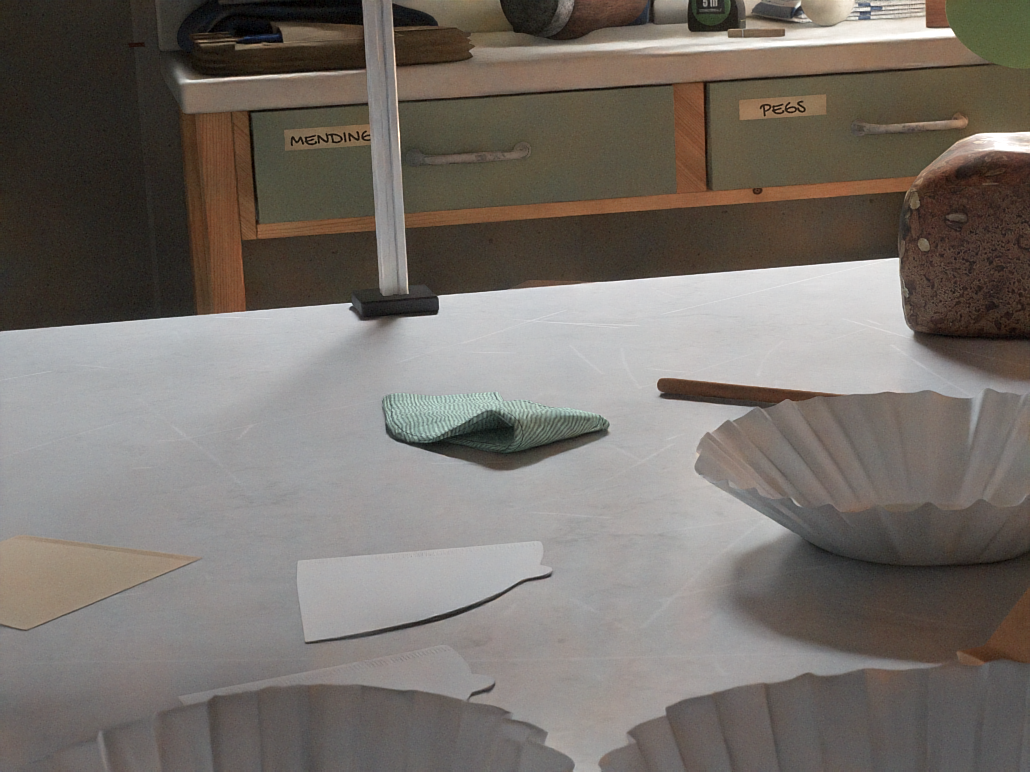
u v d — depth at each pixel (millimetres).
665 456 1270
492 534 1132
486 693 907
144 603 1047
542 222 3298
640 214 3323
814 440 1164
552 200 2691
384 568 1081
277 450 1327
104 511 1211
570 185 2692
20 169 3142
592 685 911
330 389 1486
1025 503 996
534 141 2673
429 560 1091
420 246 3271
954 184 1529
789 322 1637
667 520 1142
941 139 2768
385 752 726
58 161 3150
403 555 1101
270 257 3233
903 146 2761
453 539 1127
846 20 3072
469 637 977
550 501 1188
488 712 710
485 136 2661
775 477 1138
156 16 3136
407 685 918
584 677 920
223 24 2901
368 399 1451
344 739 730
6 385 1548
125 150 3164
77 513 1209
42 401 1492
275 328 1709
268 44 2617
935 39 2730
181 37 2976
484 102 2652
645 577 1050
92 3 3117
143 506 1217
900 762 720
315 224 2661
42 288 3180
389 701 729
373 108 1725
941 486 1155
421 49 2650
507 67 2638
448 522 1158
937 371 1453
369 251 3258
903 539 1016
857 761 721
